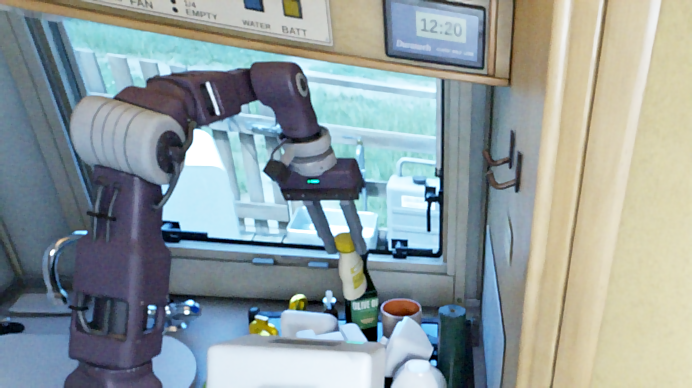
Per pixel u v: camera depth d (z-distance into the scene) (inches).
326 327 48.61
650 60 22.54
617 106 23.61
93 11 36.17
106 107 26.97
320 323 48.57
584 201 26.07
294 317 48.51
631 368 28.00
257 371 15.69
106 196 27.81
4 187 53.33
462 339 47.33
